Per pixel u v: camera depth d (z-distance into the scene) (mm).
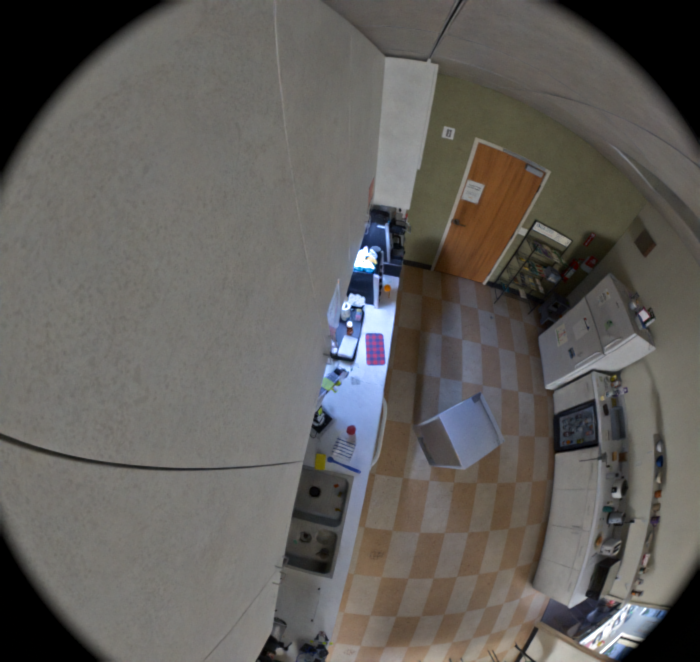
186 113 84
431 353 2810
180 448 198
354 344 1755
